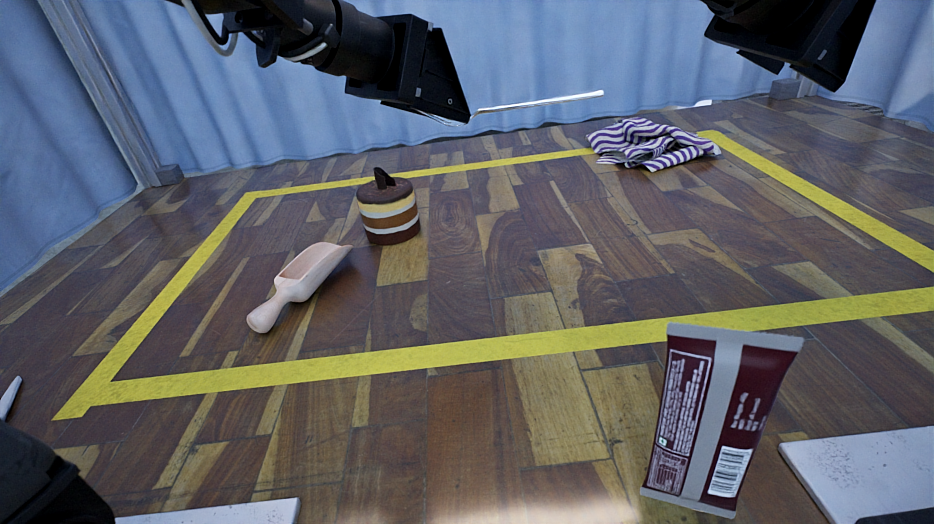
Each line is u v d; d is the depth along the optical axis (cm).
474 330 49.0
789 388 38.0
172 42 94.0
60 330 59.3
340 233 72.3
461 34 93.8
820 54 35.8
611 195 71.3
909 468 30.6
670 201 67.3
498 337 47.6
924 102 78.3
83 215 88.2
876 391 36.7
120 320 59.5
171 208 90.9
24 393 49.8
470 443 37.5
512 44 95.7
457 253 62.7
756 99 101.0
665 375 25.4
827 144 76.8
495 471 35.1
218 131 103.0
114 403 46.7
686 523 30.3
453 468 35.8
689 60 98.0
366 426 40.3
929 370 37.7
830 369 39.0
